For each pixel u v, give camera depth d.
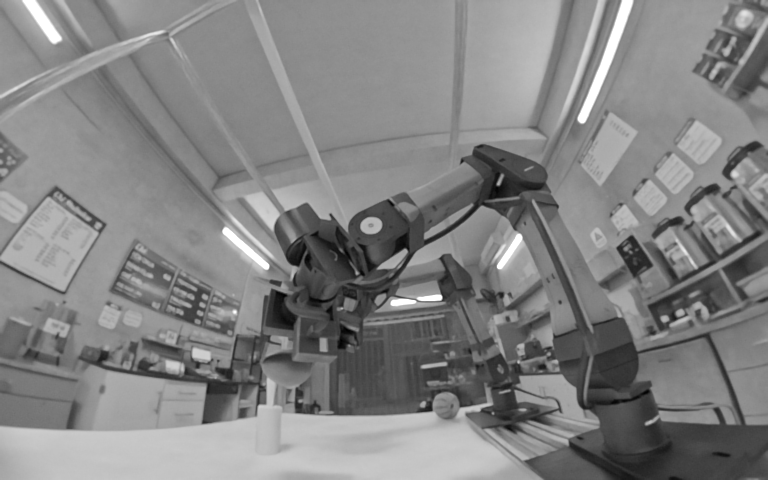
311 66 1.662
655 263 0.949
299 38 1.448
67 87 0.754
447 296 0.620
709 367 0.409
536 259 0.255
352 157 2.268
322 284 0.228
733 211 0.472
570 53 1.390
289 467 0.278
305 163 2.351
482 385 3.414
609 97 1.254
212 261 2.438
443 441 0.394
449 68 1.740
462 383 2.718
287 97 0.676
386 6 1.301
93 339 0.951
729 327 0.358
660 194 1.020
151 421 0.903
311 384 4.380
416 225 0.265
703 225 0.626
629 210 1.320
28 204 0.612
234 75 1.601
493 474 0.213
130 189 1.427
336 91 1.885
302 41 1.472
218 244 2.584
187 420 1.169
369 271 0.283
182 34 1.187
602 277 1.530
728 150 0.510
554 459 0.161
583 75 1.422
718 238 0.513
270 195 1.024
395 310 4.938
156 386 1.039
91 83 0.934
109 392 0.723
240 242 3.011
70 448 0.114
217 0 0.370
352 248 0.241
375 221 0.267
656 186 1.044
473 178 0.299
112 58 0.267
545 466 0.154
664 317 0.868
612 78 1.159
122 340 1.154
